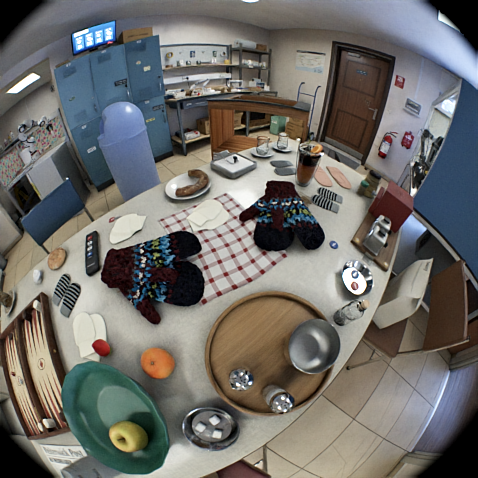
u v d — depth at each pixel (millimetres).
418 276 376
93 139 1412
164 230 473
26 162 1447
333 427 477
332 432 452
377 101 1651
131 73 1169
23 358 137
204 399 220
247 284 375
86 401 151
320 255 421
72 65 619
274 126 2889
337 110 2339
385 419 383
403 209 394
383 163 2098
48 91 1336
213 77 2103
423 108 993
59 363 191
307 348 253
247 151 799
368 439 317
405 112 1292
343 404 574
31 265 1102
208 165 705
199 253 425
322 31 1264
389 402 469
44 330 217
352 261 382
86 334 261
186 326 313
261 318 304
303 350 251
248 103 1052
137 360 256
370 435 336
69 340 247
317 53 1680
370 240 403
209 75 2039
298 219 434
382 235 384
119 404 180
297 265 404
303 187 610
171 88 1944
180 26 1179
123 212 526
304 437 469
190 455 130
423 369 521
